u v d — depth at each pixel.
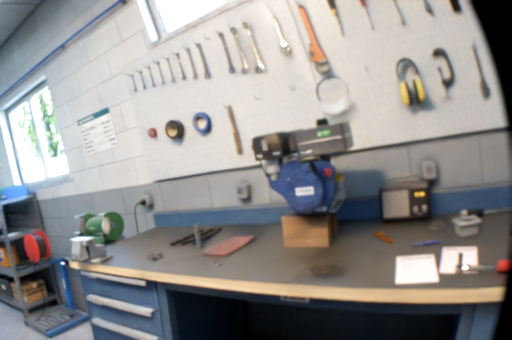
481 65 0.429
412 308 0.547
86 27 2.448
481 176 0.550
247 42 1.468
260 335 1.762
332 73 1.128
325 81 1.171
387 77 0.891
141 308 1.598
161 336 1.537
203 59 1.711
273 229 1.496
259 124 1.547
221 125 1.753
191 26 1.744
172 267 1.422
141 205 2.495
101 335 1.990
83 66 2.677
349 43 1.005
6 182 4.470
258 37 1.404
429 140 0.784
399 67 0.824
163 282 1.467
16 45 3.492
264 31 1.364
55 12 2.794
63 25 2.751
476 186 0.581
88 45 2.559
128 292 1.691
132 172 2.501
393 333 0.997
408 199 0.861
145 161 2.364
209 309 1.696
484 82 0.432
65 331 3.130
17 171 4.293
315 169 0.983
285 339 1.604
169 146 2.121
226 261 1.288
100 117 2.654
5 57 3.759
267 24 1.336
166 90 2.026
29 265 3.928
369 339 1.124
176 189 2.178
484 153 0.520
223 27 1.558
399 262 0.669
